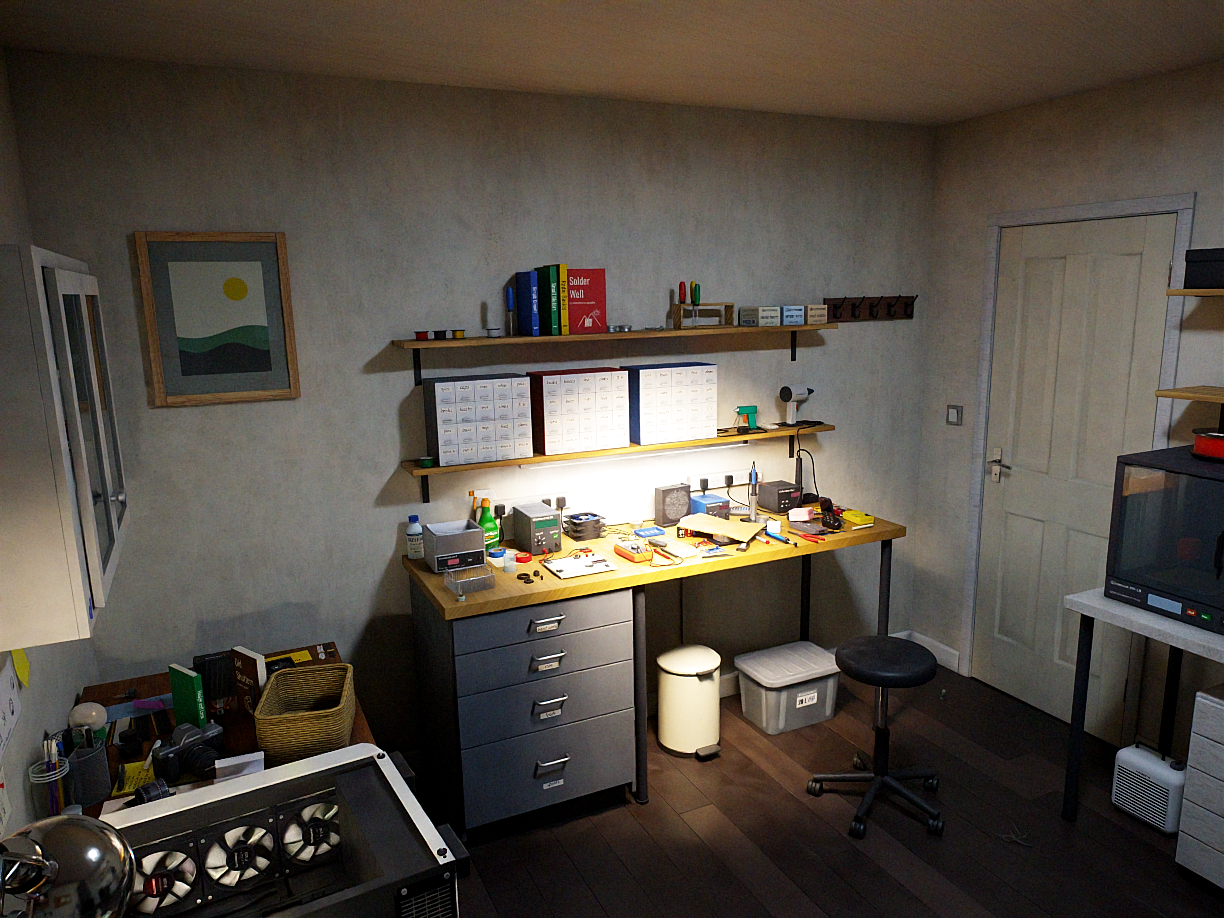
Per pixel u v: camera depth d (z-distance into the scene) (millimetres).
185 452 2722
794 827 2887
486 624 2635
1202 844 2510
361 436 2950
